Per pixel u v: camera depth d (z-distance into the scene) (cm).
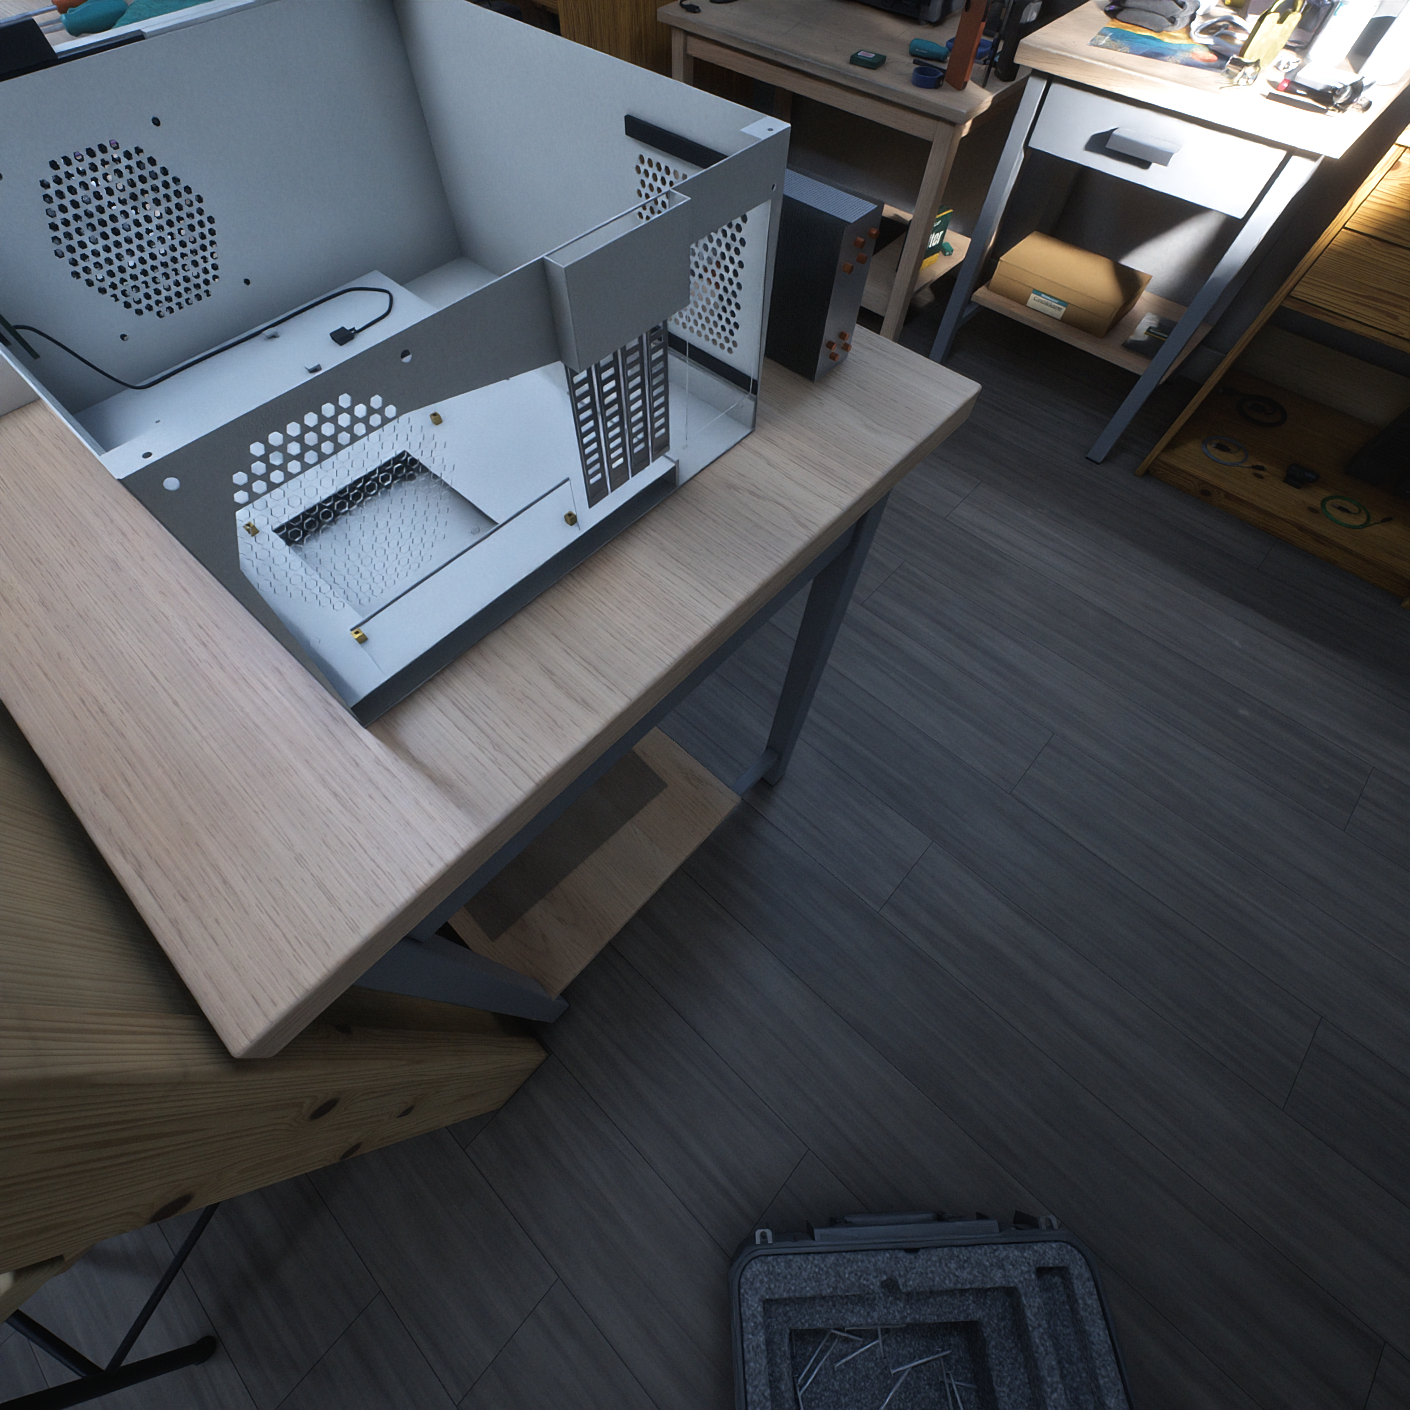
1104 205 181.4
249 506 45.6
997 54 153.5
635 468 44.2
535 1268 95.3
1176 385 191.7
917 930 117.9
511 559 43.2
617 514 48.1
